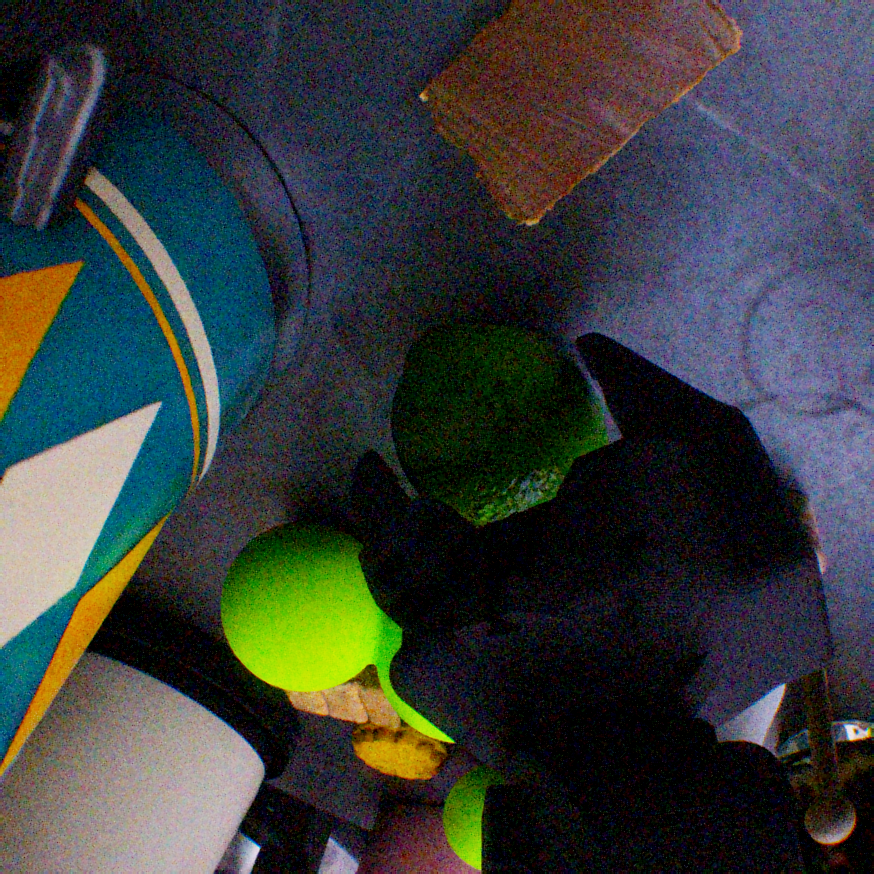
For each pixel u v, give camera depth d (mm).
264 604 207
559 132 131
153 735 296
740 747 70
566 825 59
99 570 112
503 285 175
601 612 80
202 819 297
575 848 56
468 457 147
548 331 181
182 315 129
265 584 209
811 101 125
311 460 233
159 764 290
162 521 138
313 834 669
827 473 187
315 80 150
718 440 97
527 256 168
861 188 134
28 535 90
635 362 136
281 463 238
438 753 346
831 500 192
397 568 110
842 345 160
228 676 327
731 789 58
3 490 86
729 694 93
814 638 84
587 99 125
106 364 109
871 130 125
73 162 93
